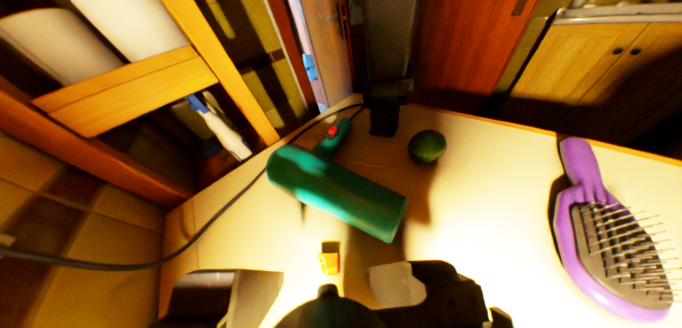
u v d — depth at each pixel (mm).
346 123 318
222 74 277
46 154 186
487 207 181
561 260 134
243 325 78
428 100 1230
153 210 281
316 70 2092
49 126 177
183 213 286
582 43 776
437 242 168
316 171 186
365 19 138
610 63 745
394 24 139
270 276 108
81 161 207
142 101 229
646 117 753
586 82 838
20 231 126
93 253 165
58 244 144
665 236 126
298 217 228
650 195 149
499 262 144
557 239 139
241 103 319
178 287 69
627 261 104
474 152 240
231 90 297
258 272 94
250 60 687
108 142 297
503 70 831
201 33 237
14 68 215
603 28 703
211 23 553
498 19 719
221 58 267
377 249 176
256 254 202
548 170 194
